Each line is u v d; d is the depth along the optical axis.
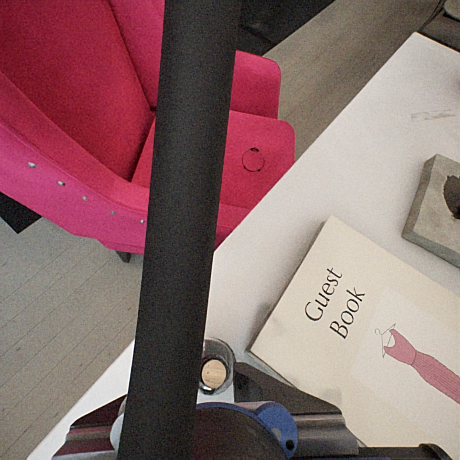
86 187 0.401
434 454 0.093
